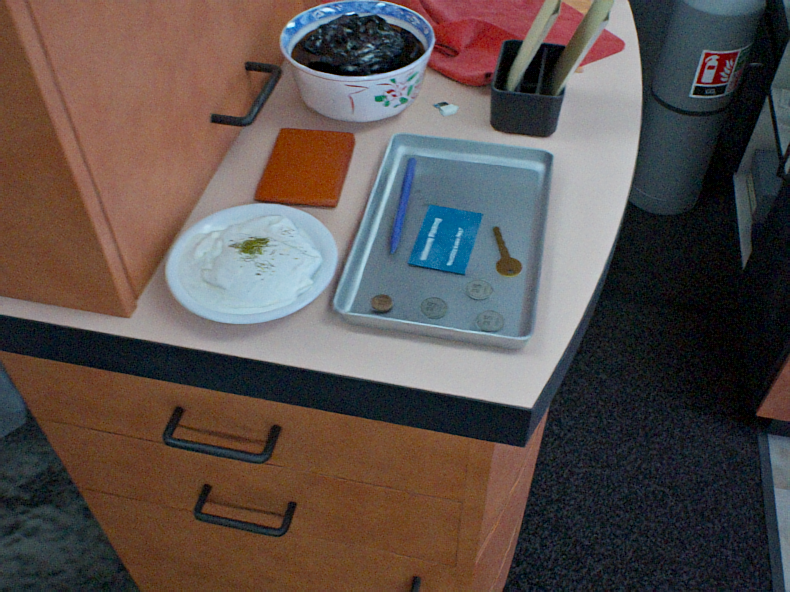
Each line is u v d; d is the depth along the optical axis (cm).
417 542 86.9
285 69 95.2
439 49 95.4
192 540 100.7
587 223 76.1
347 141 83.3
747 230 199.0
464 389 62.7
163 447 83.8
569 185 80.0
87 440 86.6
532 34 83.3
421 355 65.0
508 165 81.7
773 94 192.2
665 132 202.9
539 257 69.8
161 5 64.6
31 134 54.3
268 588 107.1
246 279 66.2
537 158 81.2
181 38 69.0
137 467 88.7
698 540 154.5
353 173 81.4
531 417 62.2
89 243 61.6
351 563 95.0
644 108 255.7
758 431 171.3
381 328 66.3
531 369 64.0
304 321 67.6
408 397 63.7
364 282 70.3
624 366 183.8
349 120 84.8
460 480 75.3
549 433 171.4
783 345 149.1
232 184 80.3
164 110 68.0
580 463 166.3
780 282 156.7
